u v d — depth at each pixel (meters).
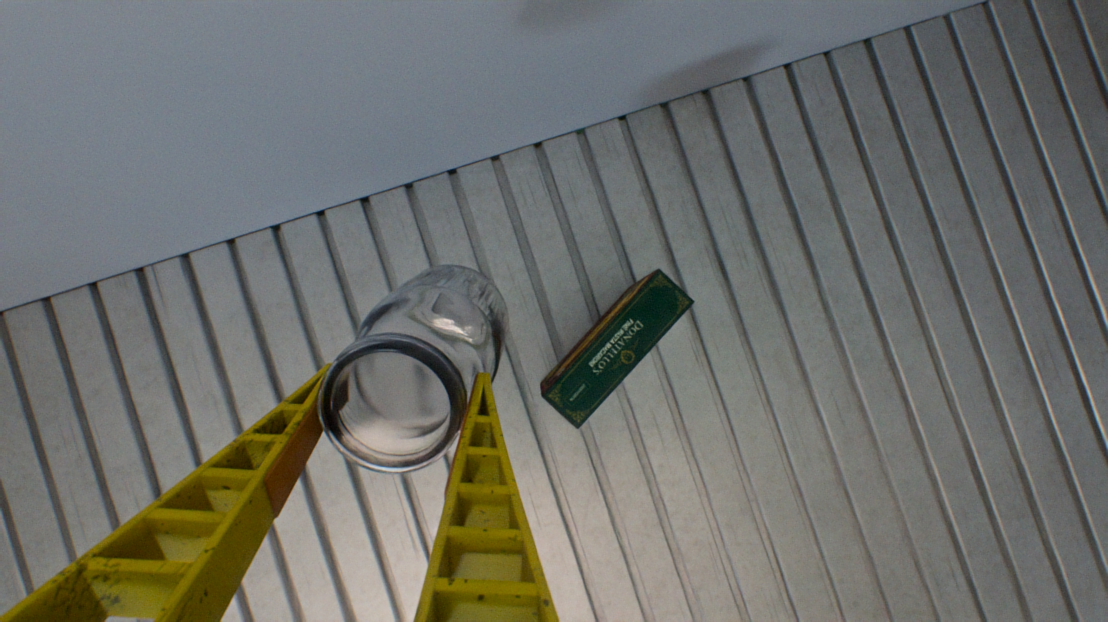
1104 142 0.573
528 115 0.478
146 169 0.363
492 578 0.150
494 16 0.324
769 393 0.548
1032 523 0.552
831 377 0.550
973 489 0.551
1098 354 0.563
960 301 0.566
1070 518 0.554
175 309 0.527
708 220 0.554
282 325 0.530
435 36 0.324
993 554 0.549
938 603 0.545
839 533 0.544
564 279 0.543
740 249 0.552
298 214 0.527
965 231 0.563
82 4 0.226
